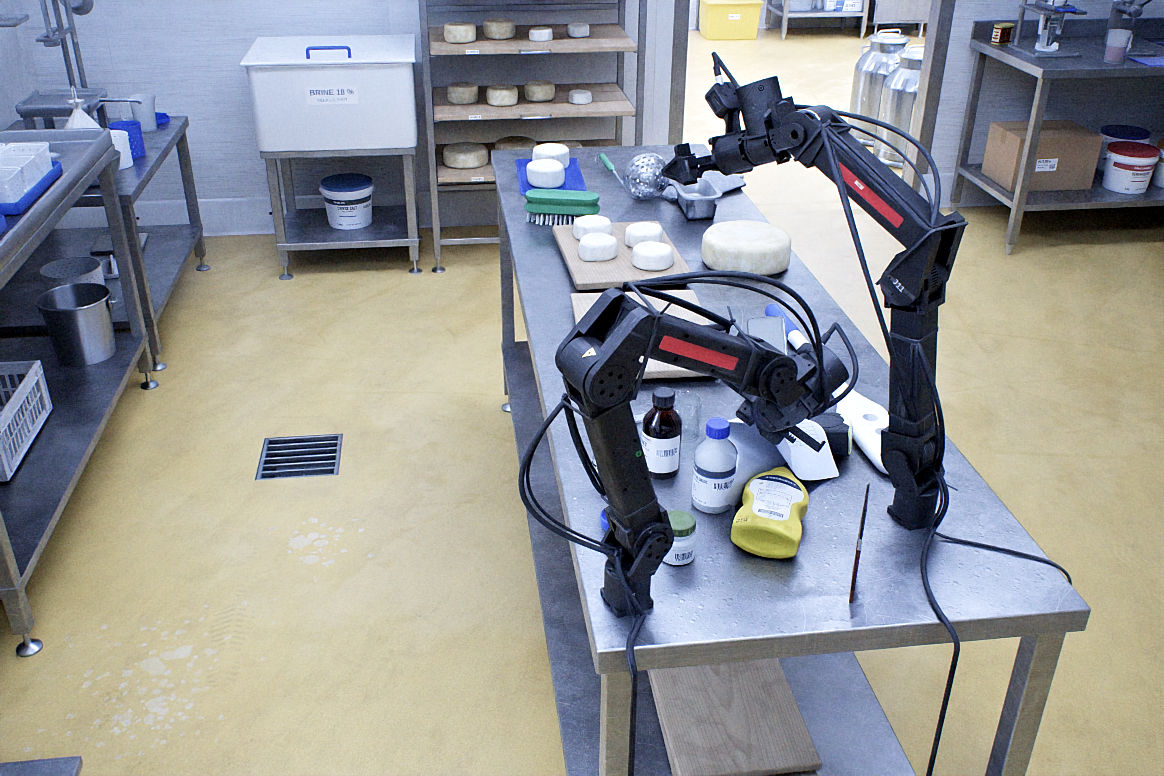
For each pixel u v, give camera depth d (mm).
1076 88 5354
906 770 2002
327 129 4341
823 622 1398
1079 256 4946
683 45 4996
